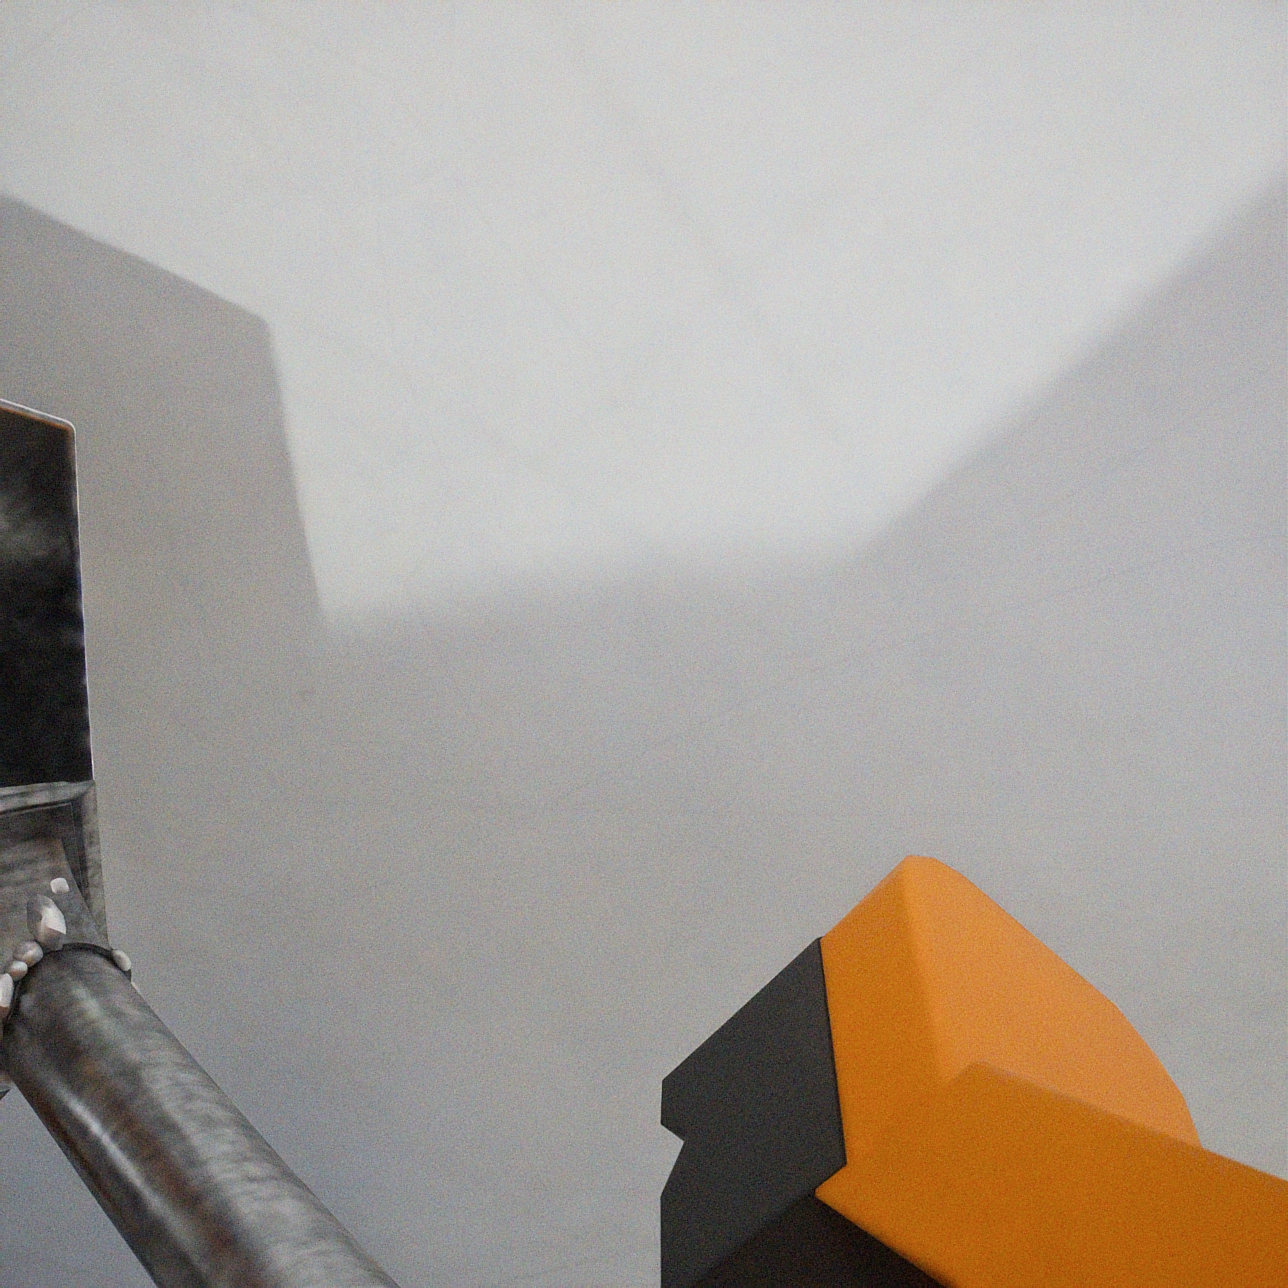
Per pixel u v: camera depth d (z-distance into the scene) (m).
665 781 0.164
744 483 0.138
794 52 0.111
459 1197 0.226
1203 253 0.123
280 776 0.161
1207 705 0.161
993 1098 0.061
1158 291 0.126
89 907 0.105
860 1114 0.067
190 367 0.126
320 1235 0.084
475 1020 0.193
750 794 0.166
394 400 0.130
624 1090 0.207
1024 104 0.114
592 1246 0.239
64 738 0.100
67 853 0.102
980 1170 0.058
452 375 0.128
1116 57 0.112
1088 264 0.124
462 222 0.119
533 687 0.154
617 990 0.190
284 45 0.108
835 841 0.173
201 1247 0.083
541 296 0.124
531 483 0.136
